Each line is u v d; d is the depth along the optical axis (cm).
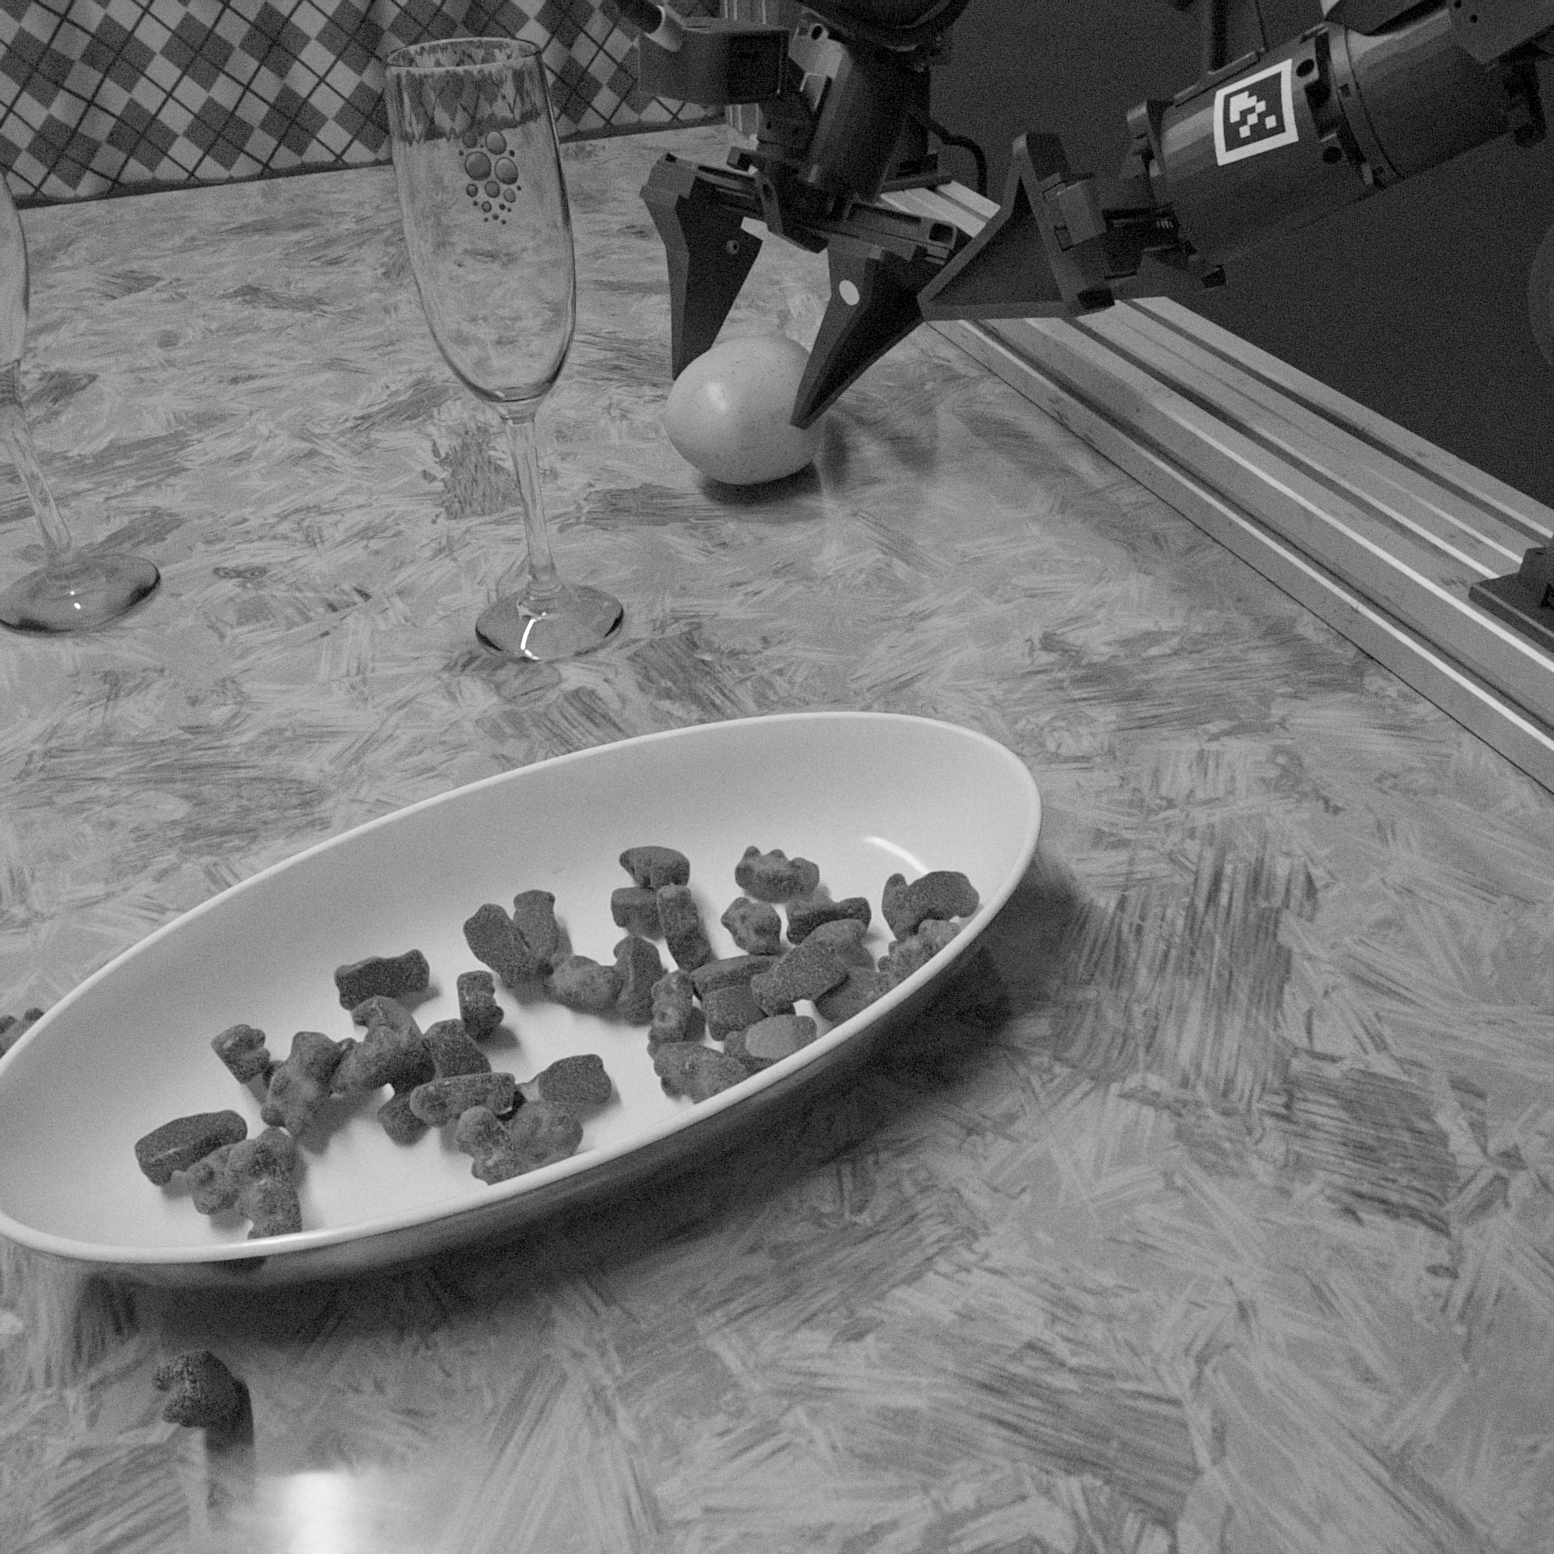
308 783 46.8
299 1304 31.3
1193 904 40.6
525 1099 33.6
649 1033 35.0
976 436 67.1
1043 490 62.2
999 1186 33.1
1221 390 60.5
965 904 36.7
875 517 60.7
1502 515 51.1
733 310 82.5
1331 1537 26.6
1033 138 45.1
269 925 36.3
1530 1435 28.0
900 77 56.6
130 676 52.5
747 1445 28.4
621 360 76.7
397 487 64.8
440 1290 31.4
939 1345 29.9
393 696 50.8
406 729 49.1
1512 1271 30.9
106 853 44.2
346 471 66.4
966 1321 30.4
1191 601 54.2
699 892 40.6
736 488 63.5
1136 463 62.1
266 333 82.2
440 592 56.8
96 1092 33.1
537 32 112.1
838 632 53.3
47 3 100.3
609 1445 28.5
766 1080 30.1
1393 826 43.0
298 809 45.7
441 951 38.7
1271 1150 33.6
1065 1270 31.3
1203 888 41.1
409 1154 33.6
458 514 62.4
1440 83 41.3
